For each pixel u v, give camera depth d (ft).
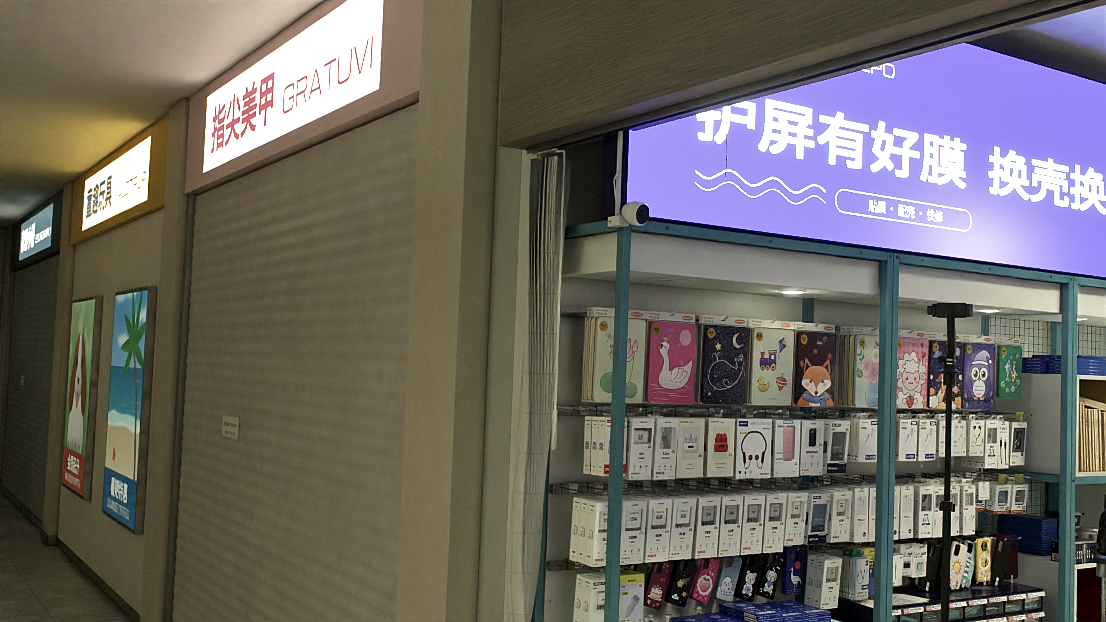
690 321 11.494
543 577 11.127
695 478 12.198
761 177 11.122
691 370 11.434
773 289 11.956
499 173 12.193
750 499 11.498
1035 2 6.408
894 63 12.240
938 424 13.287
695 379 11.626
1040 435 14.330
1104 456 14.330
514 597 10.832
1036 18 6.708
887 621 11.957
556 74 10.342
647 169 10.347
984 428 13.780
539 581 11.100
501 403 11.847
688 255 10.739
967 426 13.653
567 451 11.301
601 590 10.669
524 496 10.792
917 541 13.541
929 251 12.475
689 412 11.199
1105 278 14.304
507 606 10.870
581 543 10.624
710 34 8.476
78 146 28.971
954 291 12.875
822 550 13.221
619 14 9.528
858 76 11.923
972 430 13.637
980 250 12.965
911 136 12.361
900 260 12.219
